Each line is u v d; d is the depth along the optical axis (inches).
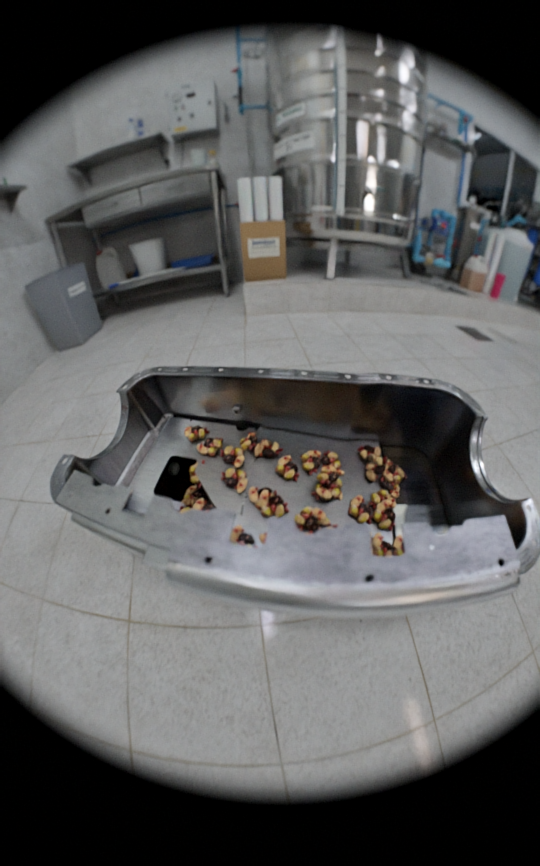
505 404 21.29
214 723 4.88
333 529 6.36
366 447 14.56
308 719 5.20
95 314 43.21
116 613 8.62
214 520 6.64
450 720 3.62
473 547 5.24
